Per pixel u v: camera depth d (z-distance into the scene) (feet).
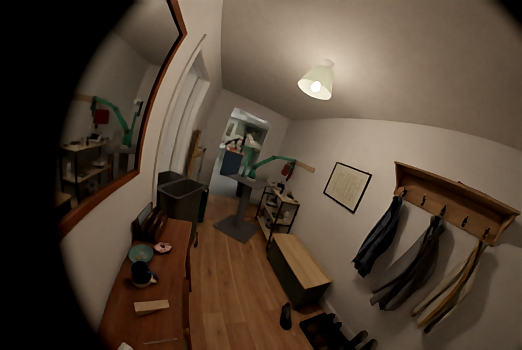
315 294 4.618
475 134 2.335
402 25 1.139
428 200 3.183
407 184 3.701
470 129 2.332
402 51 1.635
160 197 2.814
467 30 0.622
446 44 1.027
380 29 1.391
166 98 1.584
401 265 2.935
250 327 3.088
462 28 0.646
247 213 9.764
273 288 4.997
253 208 10.927
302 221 7.071
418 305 2.581
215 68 3.583
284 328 3.445
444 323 2.024
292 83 4.589
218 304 3.261
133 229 1.386
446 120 2.699
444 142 3.047
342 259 4.899
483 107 1.533
